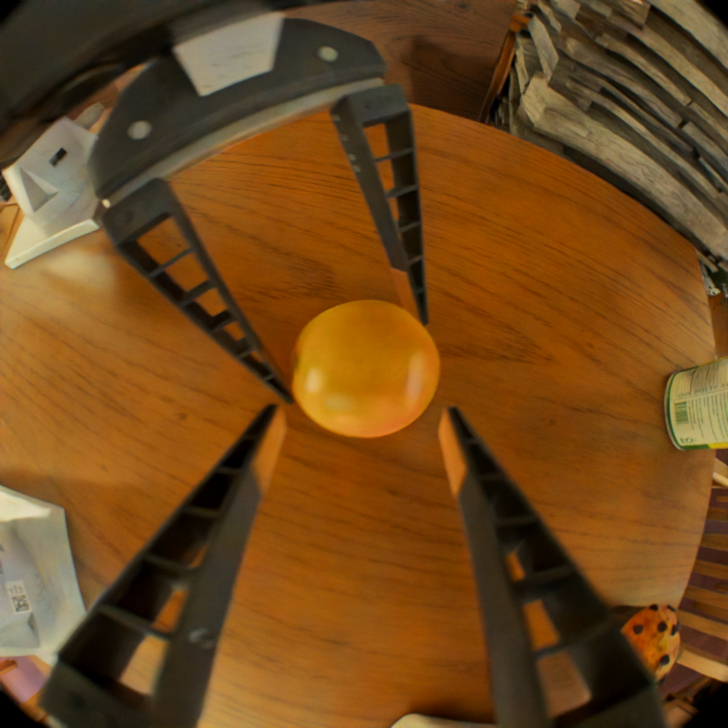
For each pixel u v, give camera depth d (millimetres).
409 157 101
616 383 170
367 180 106
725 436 104
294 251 192
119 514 141
